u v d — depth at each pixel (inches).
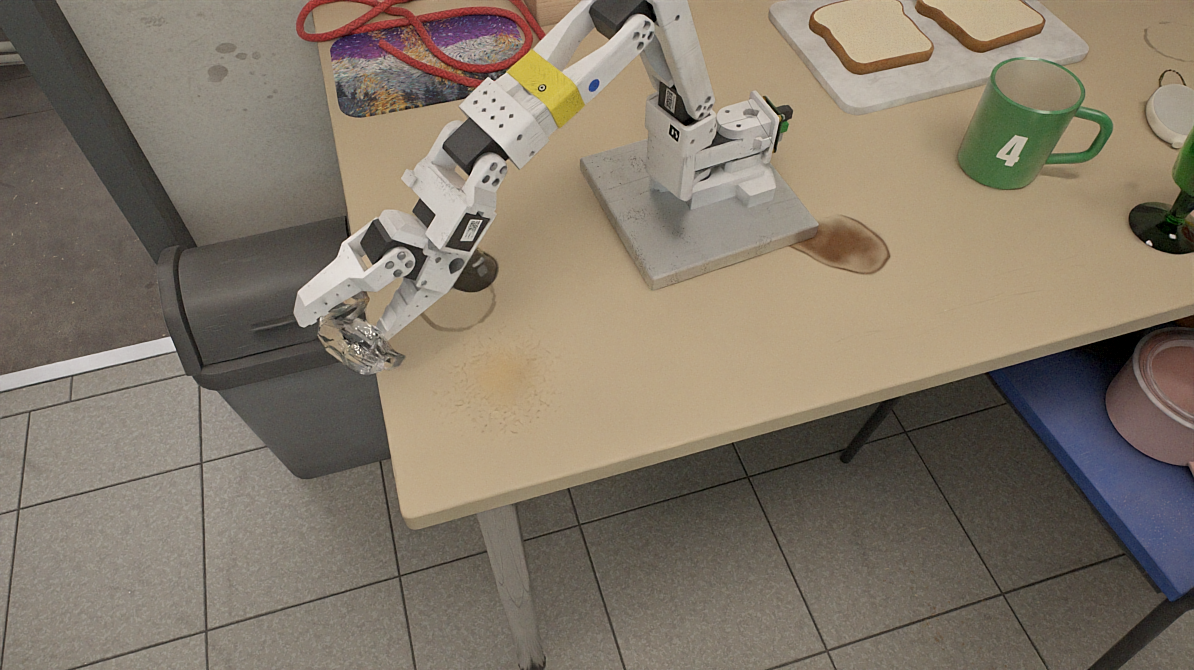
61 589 52.07
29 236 69.91
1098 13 37.87
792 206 29.97
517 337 27.62
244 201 50.73
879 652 49.14
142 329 63.98
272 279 43.25
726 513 54.43
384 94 34.96
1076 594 51.00
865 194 31.30
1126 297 28.24
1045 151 29.77
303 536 53.91
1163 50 36.20
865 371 26.63
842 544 53.08
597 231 30.38
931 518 54.03
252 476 56.49
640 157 31.60
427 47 36.48
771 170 31.08
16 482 56.47
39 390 60.83
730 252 28.73
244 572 52.55
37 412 59.72
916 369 26.65
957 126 33.48
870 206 30.93
